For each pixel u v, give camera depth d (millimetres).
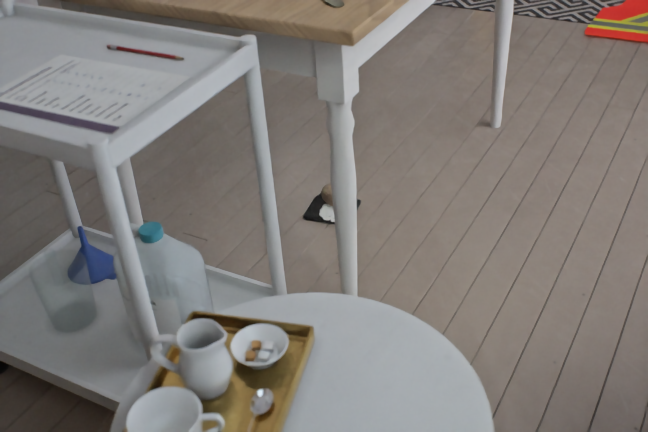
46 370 1539
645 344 1691
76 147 1085
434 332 1156
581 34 3100
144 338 1280
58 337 1647
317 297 1239
